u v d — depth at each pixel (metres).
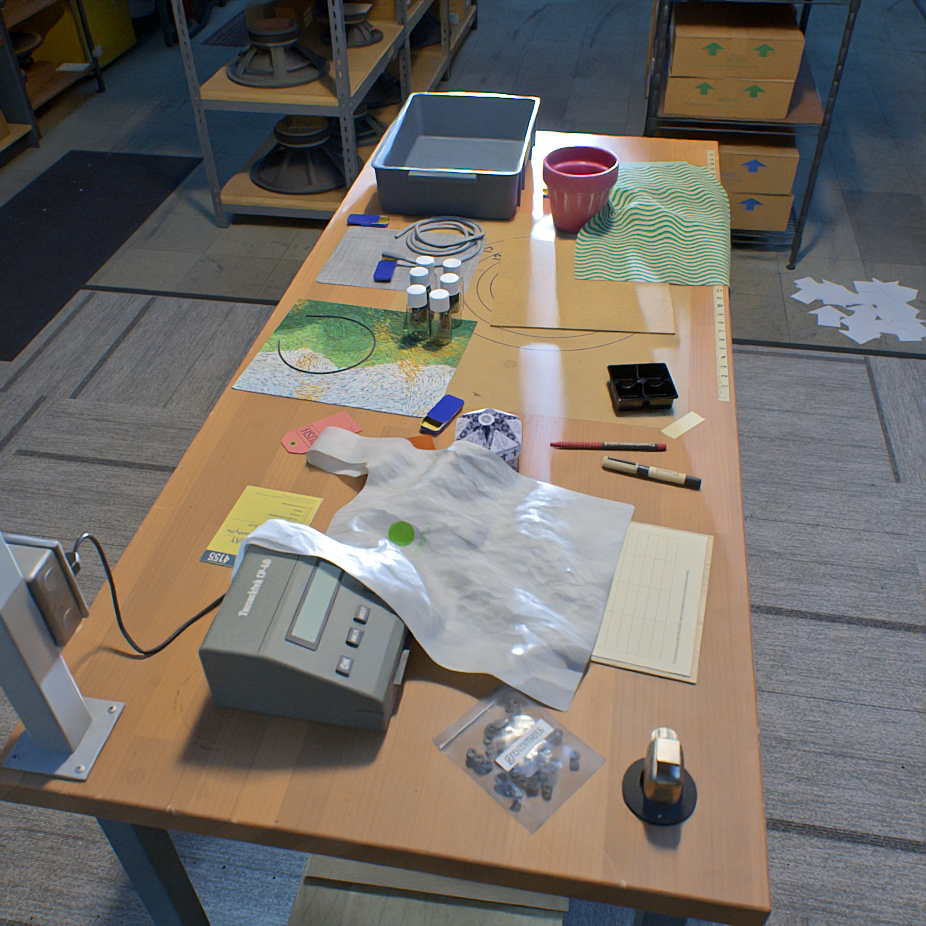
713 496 1.202
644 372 1.392
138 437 2.680
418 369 1.424
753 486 2.483
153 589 1.096
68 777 0.909
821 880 1.684
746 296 3.216
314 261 1.690
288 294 1.603
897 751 1.879
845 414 2.711
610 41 5.365
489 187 1.753
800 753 1.879
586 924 1.632
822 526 2.365
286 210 3.566
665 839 0.855
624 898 0.836
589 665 1.004
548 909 1.436
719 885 0.823
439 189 1.772
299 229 3.647
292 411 1.352
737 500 1.196
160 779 0.909
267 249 3.527
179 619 1.061
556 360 1.440
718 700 0.968
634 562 1.110
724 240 1.726
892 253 3.430
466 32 5.274
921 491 2.458
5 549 0.782
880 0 5.910
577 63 5.084
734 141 3.237
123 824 1.041
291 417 1.342
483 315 1.542
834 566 2.261
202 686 0.991
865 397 2.771
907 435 2.634
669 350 1.456
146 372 2.926
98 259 3.483
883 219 3.636
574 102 4.640
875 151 4.130
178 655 1.023
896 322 3.069
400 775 0.909
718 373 1.407
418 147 2.067
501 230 1.770
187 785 0.904
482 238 1.743
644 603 1.062
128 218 3.736
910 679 2.010
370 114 4.066
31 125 4.230
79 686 0.994
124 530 2.393
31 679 0.844
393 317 1.538
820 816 1.777
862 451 2.584
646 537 1.142
